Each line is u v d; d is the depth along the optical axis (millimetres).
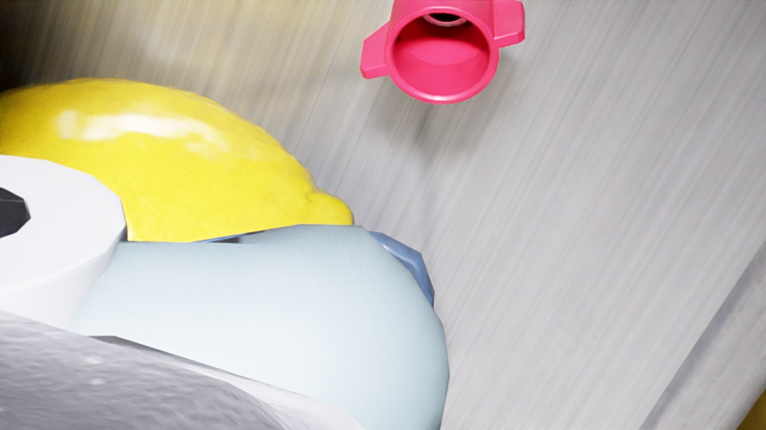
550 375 324
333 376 119
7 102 262
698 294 309
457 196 299
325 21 278
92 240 121
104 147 251
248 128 266
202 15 279
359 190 300
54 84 266
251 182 256
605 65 280
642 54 278
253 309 119
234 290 120
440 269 310
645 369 321
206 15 279
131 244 122
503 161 293
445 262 308
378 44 247
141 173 249
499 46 239
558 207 299
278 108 290
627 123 286
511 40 238
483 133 290
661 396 328
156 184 249
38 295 115
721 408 326
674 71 279
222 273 121
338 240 126
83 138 251
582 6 273
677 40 276
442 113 288
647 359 319
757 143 287
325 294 120
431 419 125
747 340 315
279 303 119
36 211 125
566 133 289
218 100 290
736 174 291
